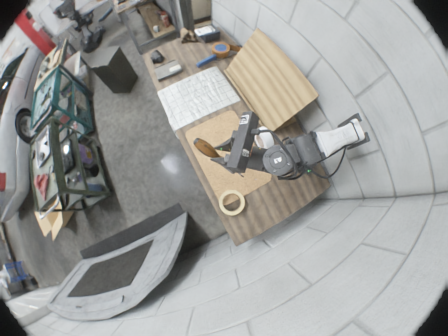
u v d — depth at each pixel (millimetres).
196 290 663
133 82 1814
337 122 594
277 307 344
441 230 102
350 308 191
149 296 745
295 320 260
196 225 1614
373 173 497
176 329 385
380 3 108
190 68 895
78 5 1321
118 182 1662
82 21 1403
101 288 793
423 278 80
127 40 2000
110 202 1627
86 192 1127
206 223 1619
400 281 138
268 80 712
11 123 976
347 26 281
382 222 365
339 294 256
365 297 187
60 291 759
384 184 449
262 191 796
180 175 1684
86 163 1557
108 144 1724
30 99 1458
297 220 926
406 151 304
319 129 735
